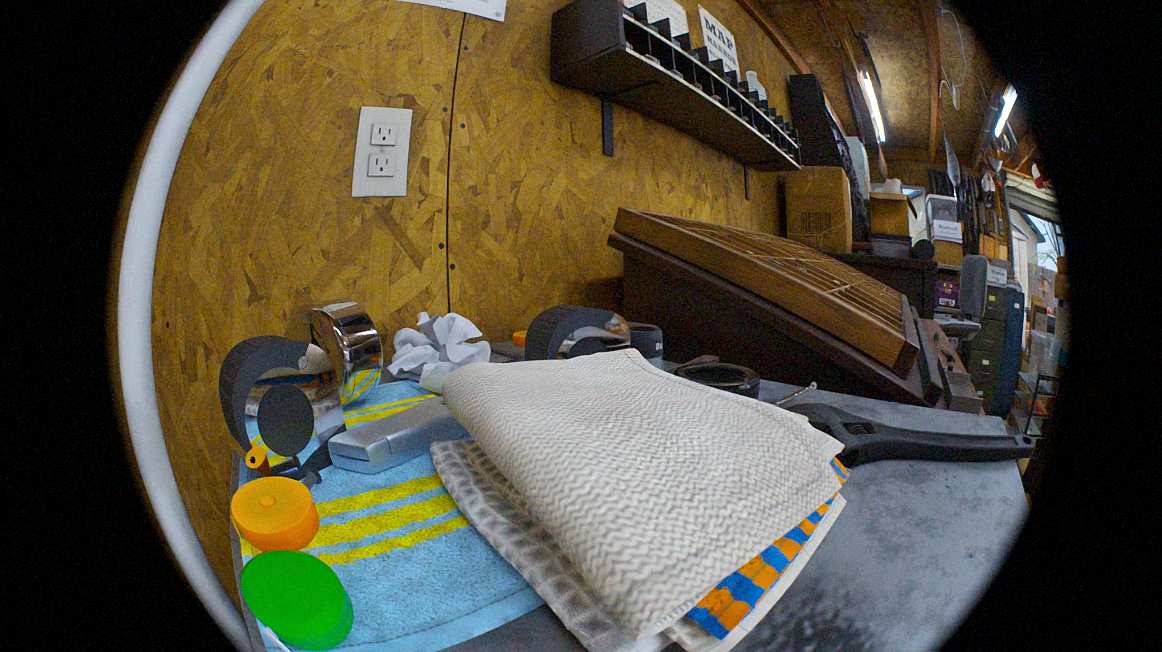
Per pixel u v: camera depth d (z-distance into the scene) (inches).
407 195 16.57
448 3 15.34
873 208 50.32
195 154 7.55
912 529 3.99
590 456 4.31
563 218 23.38
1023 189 42.79
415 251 17.27
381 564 4.25
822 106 50.44
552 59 20.83
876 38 40.99
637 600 2.72
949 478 4.82
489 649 3.21
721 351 17.45
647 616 2.58
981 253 63.89
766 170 42.85
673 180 30.96
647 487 3.86
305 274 13.55
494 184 19.82
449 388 6.84
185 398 8.63
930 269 31.10
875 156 107.23
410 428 7.60
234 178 10.01
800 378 14.71
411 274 17.27
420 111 16.16
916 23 25.36
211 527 8.25
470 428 5.81
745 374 10.51
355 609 3.14
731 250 16.72
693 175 33.10
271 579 2.49
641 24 18.28
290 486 4.84
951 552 2.65
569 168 23.25
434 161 17.24
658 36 19.44
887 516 4.71
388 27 13.52
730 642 2.81
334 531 4.70
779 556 3.49
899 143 95.59
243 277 11.27
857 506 5.37
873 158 109.27
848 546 4.37
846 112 86.59
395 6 13.27
